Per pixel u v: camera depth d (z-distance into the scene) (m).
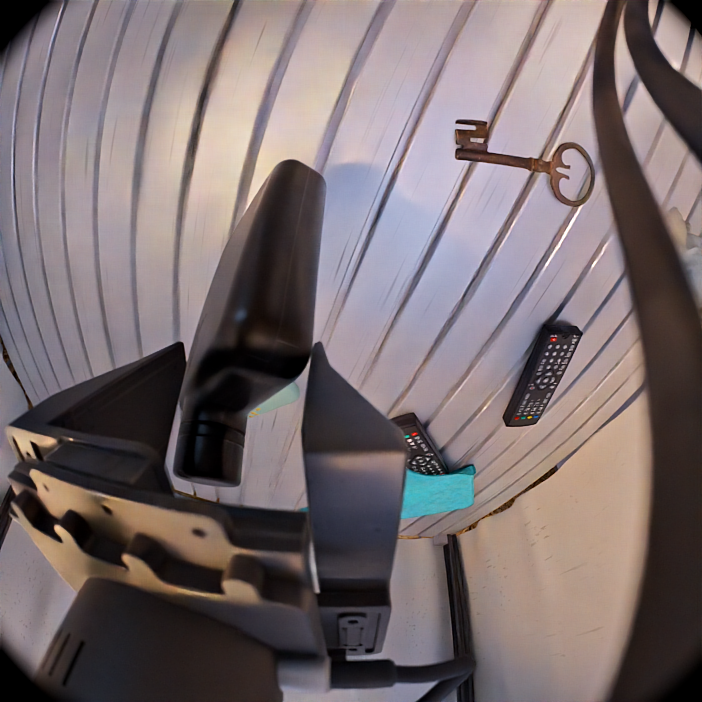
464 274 0.272
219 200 0.228
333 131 0.207
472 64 0.157
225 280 0.128
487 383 0.359
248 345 0.096
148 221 0.234
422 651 0.482
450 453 0.454
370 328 0.311
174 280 0.278
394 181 0.223
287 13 0.132
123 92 0.152
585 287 0.273
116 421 0.081
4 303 0.273
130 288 0.277
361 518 0.062
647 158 0.180
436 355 0.332
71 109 0.146
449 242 0.253
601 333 0.309
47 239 0.227
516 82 0.162
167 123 0.180
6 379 0.358
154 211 0.228
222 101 0.175
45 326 0.304
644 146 0.169
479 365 0.341
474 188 0.222
